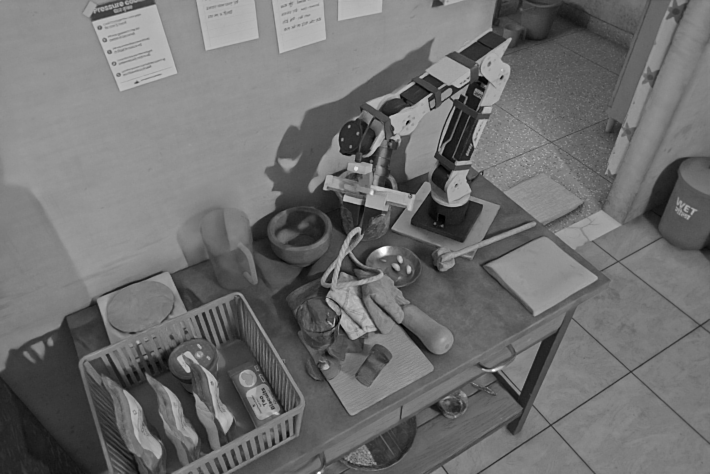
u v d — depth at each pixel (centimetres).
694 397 194.6
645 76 221.4
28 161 96.9
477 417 170.5
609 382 198.9
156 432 96.4
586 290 125.3
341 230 139.4
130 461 95.1
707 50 197.7
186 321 105.7
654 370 202.2
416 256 130.5
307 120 123.3
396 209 144.9
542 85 345.6
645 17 263.9
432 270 129.8
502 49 110.0
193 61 101.3
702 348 208.8
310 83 117.6
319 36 111.6
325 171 135.9
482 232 137.2
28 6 82.7
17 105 90.4
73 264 114.7
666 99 214.8
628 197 247.6
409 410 122.6
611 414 190.2
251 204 130.0
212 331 110.4
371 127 106.0
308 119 123.3
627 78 284.3
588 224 256.9
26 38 85.2
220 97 108.6
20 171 97.3
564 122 316.5
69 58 90.1
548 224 257.0
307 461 111.0
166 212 118.8
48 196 102.8
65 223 108.0
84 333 117.5
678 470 176.6
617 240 249.4
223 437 92.3
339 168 137.8
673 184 259.1
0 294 110.2
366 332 115.6
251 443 91.8
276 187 130.8
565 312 136.4
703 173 227.7
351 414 103.8
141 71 97.3
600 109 326.0
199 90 105.4
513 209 144.7
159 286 121.9
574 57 371.3
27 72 88.1
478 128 120.5
